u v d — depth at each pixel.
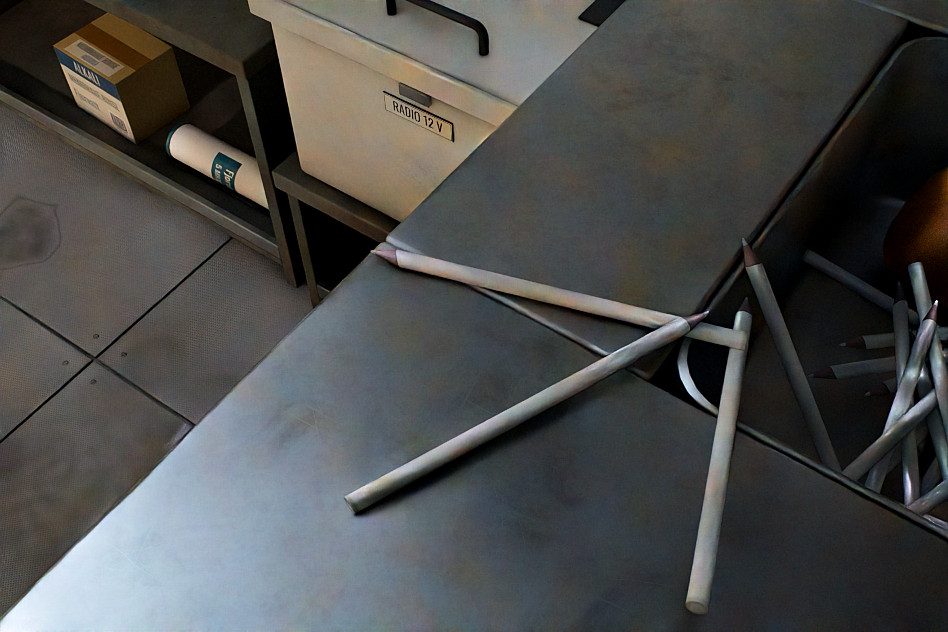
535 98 0.564
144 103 1.754
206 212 1.669
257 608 0.391
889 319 0.625
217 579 0.399
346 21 1.122
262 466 0.428
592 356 0.459
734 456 0.427
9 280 1.680
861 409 0.587
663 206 0.513
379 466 0.427
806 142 0.539
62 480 1.456
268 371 0.457
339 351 0.463
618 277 0.486
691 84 0.568
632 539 0.405
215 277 1.676
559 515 0.412
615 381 0.451
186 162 1.718
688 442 0.431
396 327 0.471
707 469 0.424
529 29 1.108
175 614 0.390
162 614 0.390
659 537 0.406
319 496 0.419
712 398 0.586
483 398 0.446
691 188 0.520
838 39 0.589
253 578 0.399
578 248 0.497
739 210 0.511
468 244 0.500
